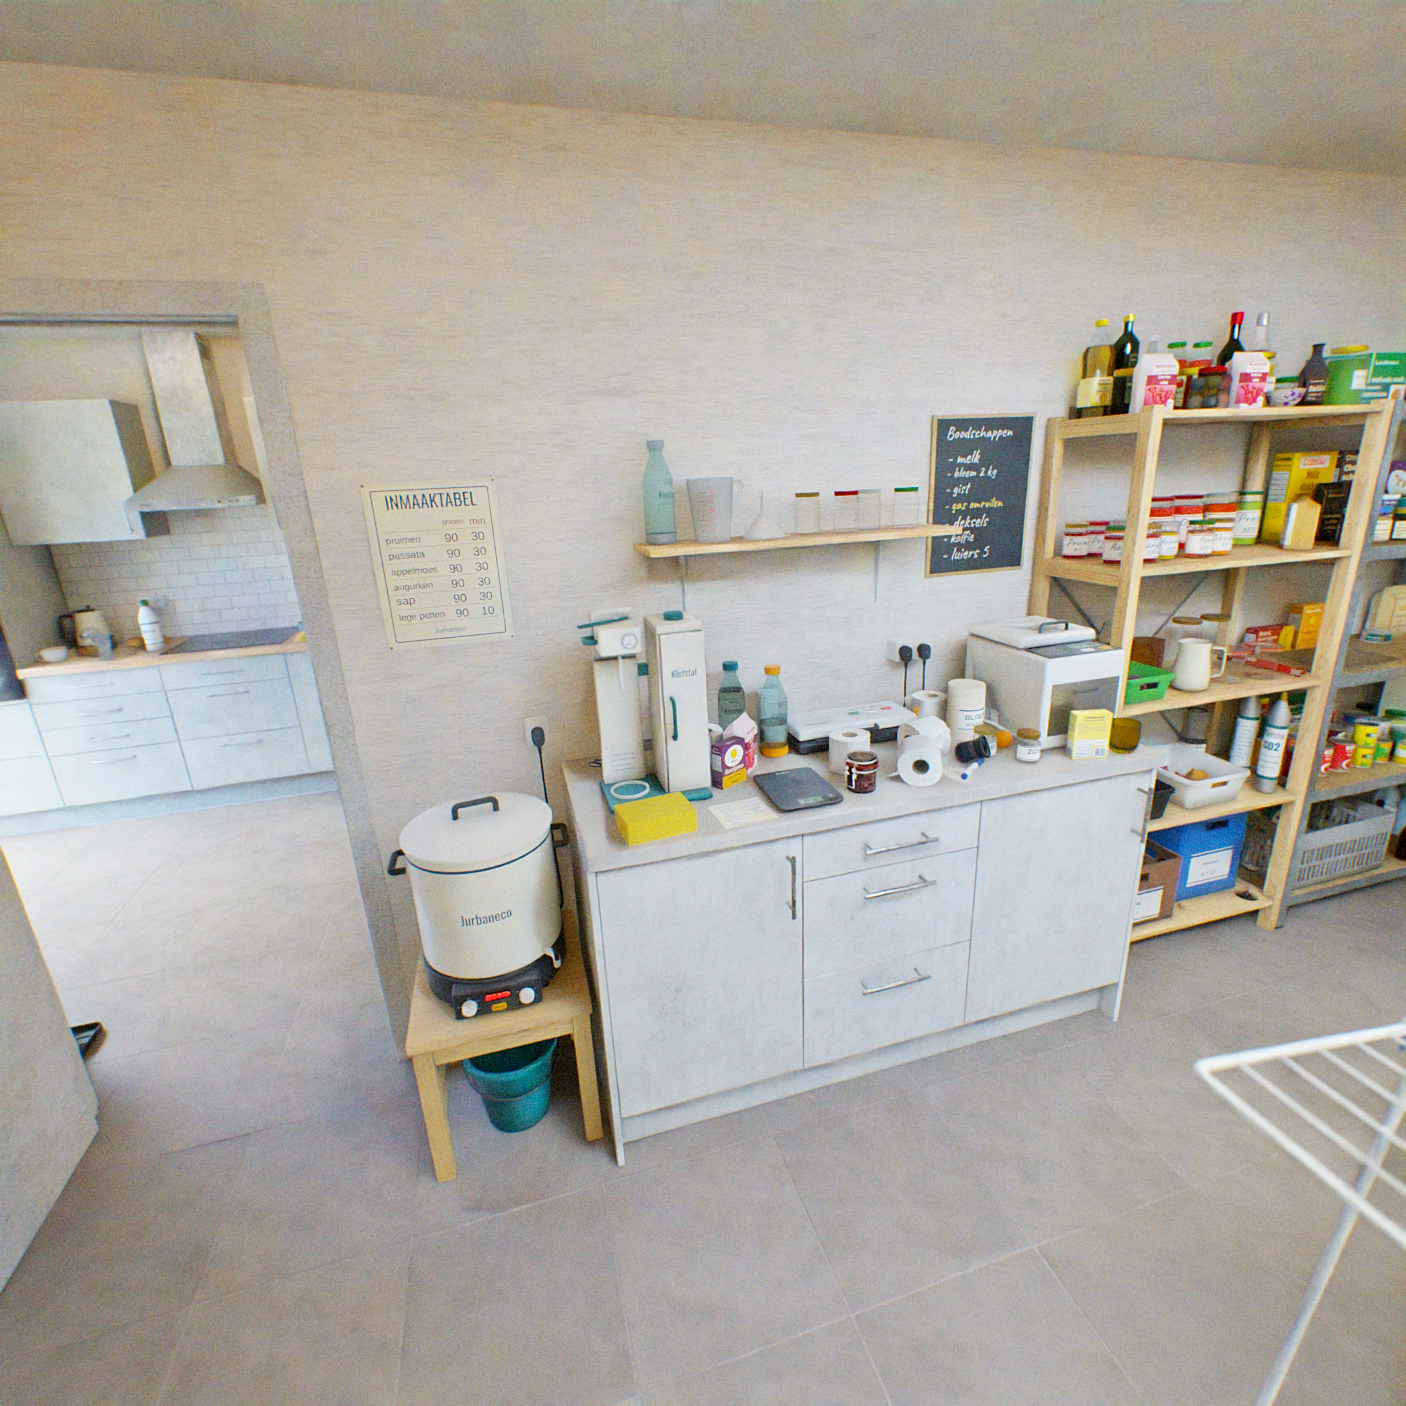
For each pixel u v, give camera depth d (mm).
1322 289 2392
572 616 1999
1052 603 2441
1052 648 2001
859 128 1839
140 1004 2523
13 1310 1582
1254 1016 2236
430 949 1770
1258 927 2650
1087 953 2119
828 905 1800
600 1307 1535
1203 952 2532
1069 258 2114
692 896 1681
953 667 2401
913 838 1816
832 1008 1900
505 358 1776
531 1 1293
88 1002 2545
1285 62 1619
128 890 3264
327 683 1858
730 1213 1717
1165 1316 1471
